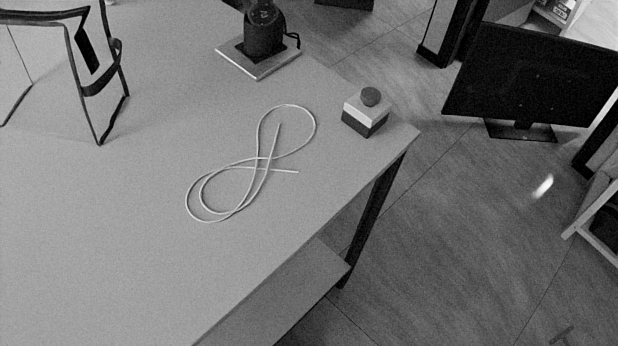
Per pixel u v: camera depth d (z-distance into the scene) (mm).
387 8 2674
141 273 645
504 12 2344
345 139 846
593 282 1641
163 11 1047
